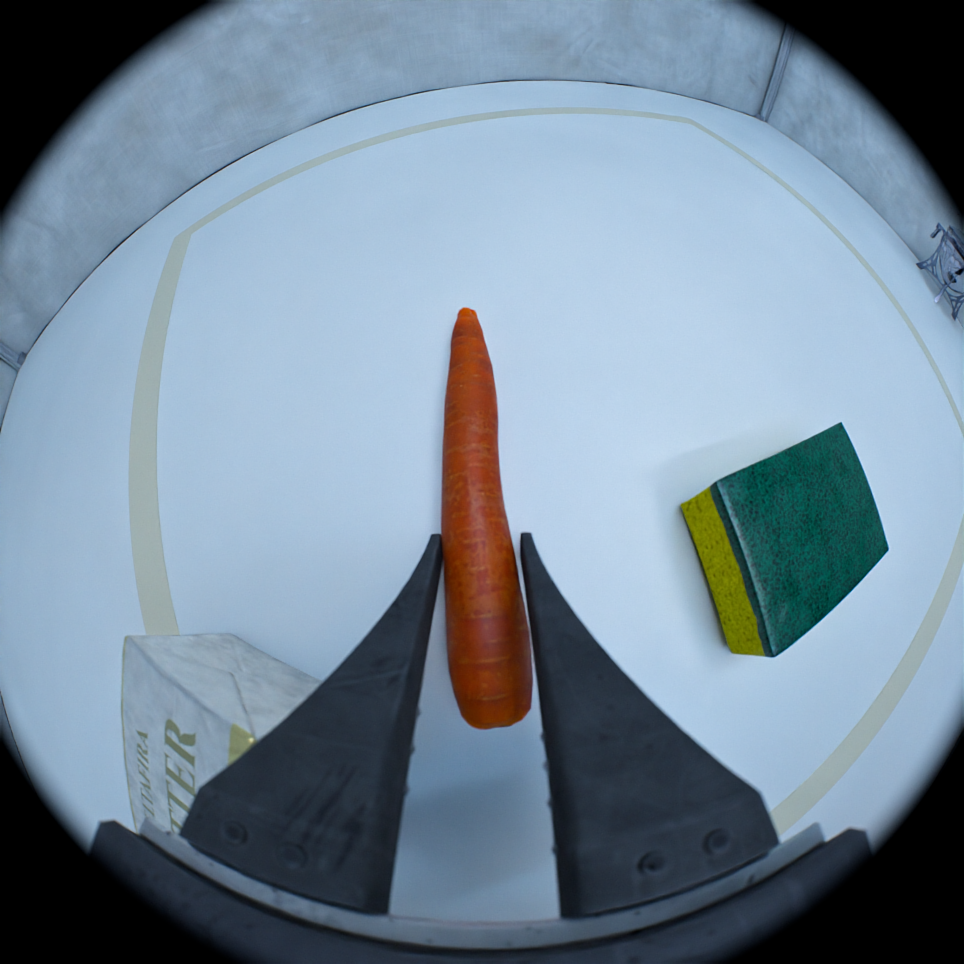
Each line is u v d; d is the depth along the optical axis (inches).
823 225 8.93
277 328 7.22
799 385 6.18
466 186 8.68
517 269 7.31
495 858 3.78
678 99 14.82
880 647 4.09
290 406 6.50
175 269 8.99
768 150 12.15
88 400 7.45
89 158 5.27
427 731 4.66
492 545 4.62
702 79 13.68
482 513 4.76
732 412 6.03
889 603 4.38
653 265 7.31
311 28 6.81
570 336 6.65
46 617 5.07
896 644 3.98
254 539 5.71
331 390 6.54
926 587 4.20
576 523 5.57
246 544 5.69
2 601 5.07
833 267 7.80
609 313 6.82
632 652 4.89
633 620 5.05
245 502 5.94
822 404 6.01
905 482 5.21
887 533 4.91
